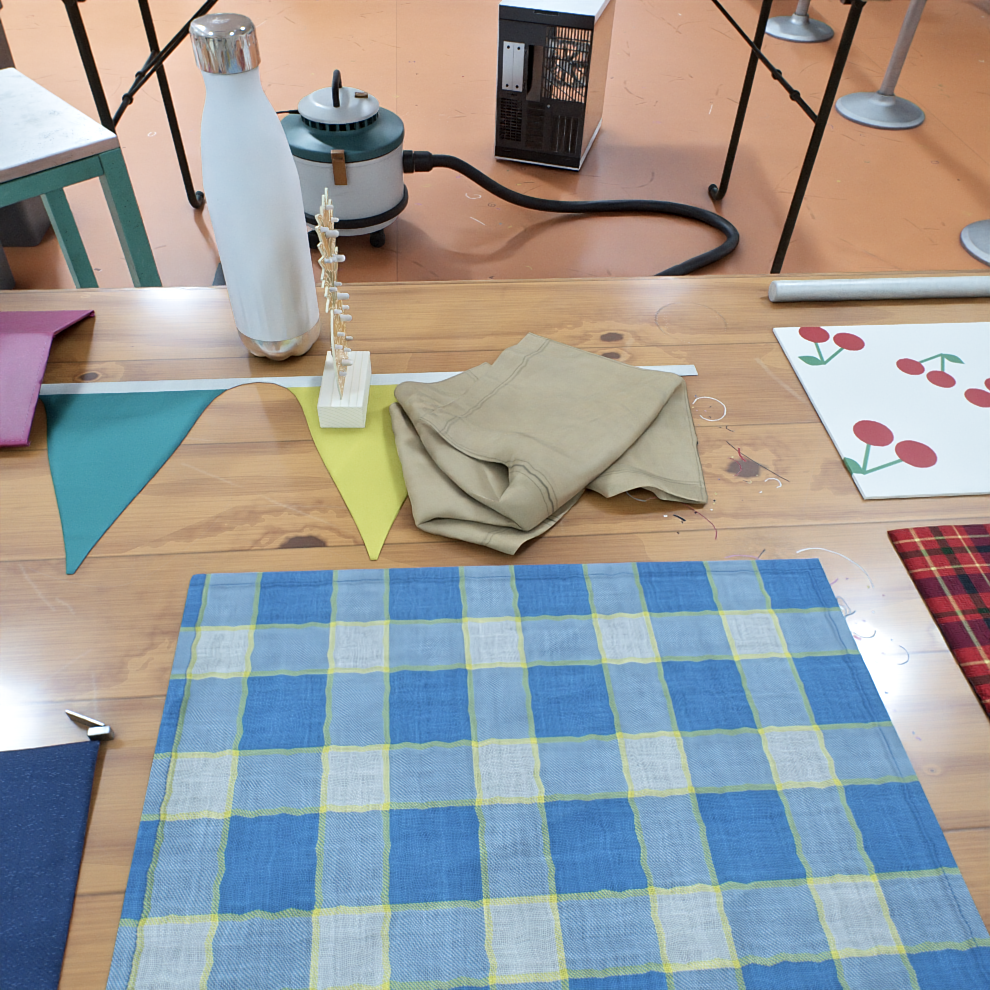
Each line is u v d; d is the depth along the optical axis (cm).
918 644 52.5
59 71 317.0
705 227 244.8
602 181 264.0
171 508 59.0
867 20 386.1
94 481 60.5
